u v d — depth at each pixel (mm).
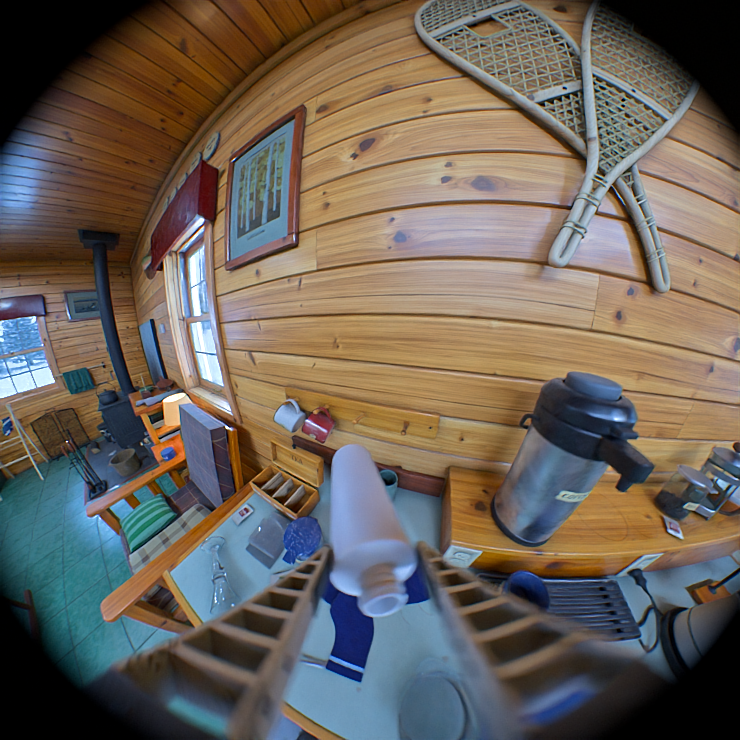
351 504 103
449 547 273
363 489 118
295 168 338
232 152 402
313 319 480
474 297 324
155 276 972
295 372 565
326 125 288
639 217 125
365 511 95
